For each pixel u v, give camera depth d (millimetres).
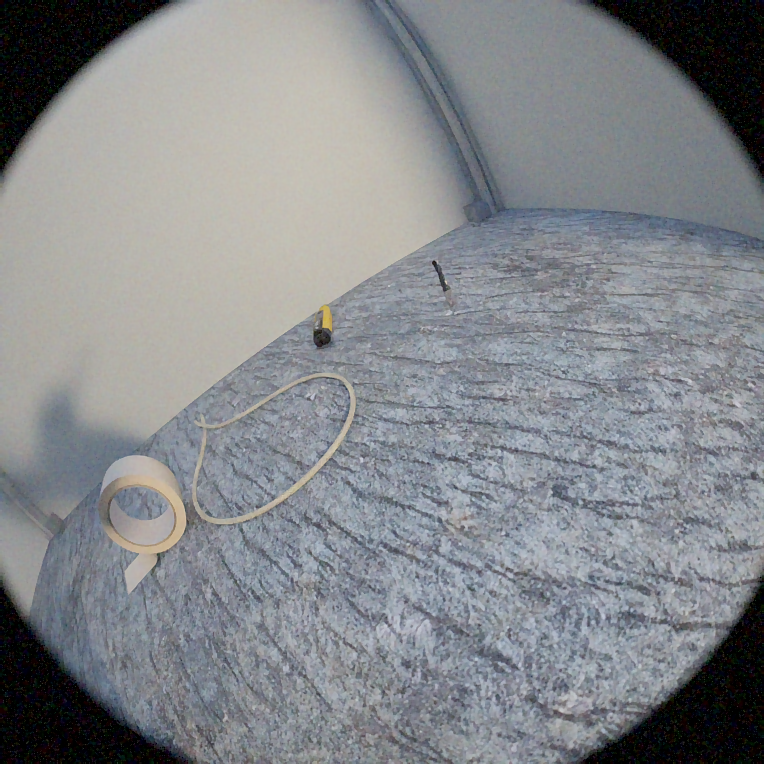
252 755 76
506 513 157
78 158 284
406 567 158
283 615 159
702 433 119
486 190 587
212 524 254
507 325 289
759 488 73
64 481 455
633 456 140
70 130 245
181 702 110
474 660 103
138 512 330
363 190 535
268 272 526
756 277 148
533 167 473
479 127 501
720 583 62
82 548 325
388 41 409
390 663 116
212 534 243
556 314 267
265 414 368
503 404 219
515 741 61
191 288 479
